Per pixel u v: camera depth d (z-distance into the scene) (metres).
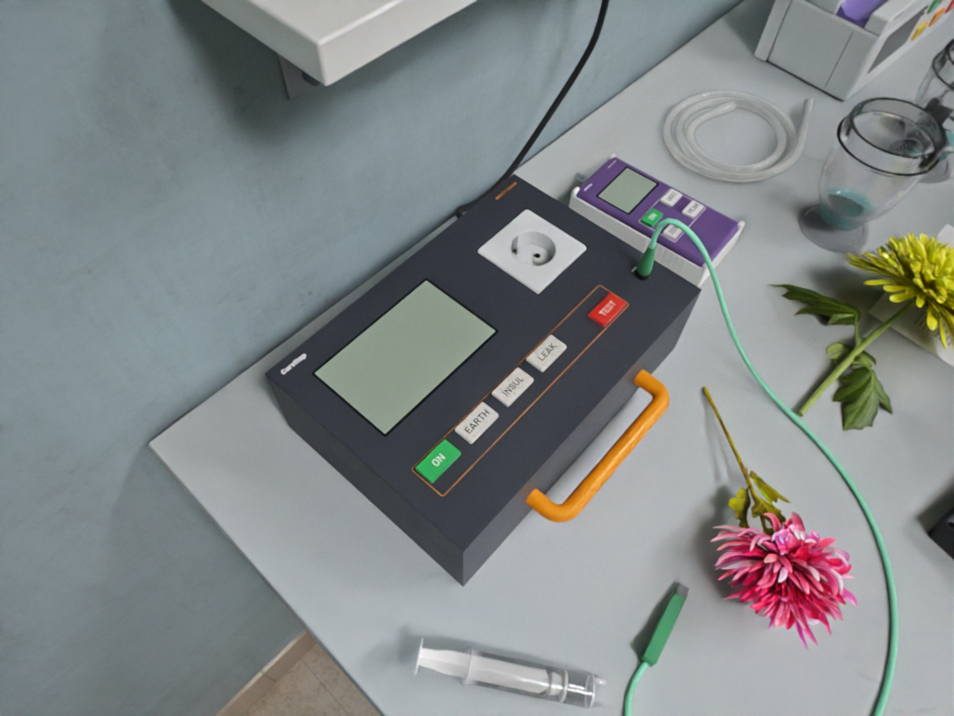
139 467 0.612
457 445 0.487
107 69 0.383
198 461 0.575
